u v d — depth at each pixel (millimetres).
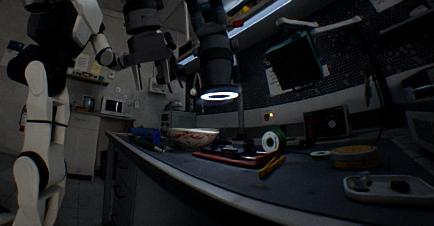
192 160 271
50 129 410
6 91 1756
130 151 374
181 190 160
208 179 160
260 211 73
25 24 2215
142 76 2829
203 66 383
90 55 2561
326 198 54
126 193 528
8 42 1988
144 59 341
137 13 338
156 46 362
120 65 730
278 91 568
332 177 78
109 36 2840
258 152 239
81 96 2261
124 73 2707
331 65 367
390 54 173
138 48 340
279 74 393
